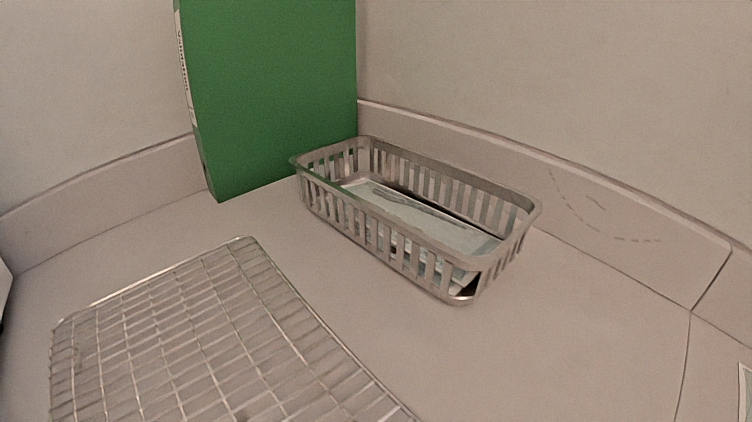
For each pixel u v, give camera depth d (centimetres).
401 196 40.4
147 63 32.8
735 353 17.4
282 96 41.5
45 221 27.2
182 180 41.7
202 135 35.6
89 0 22.4
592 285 28.2
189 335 22.9
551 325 24.5
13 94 19.5
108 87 30.1
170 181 40.4
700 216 22.3
